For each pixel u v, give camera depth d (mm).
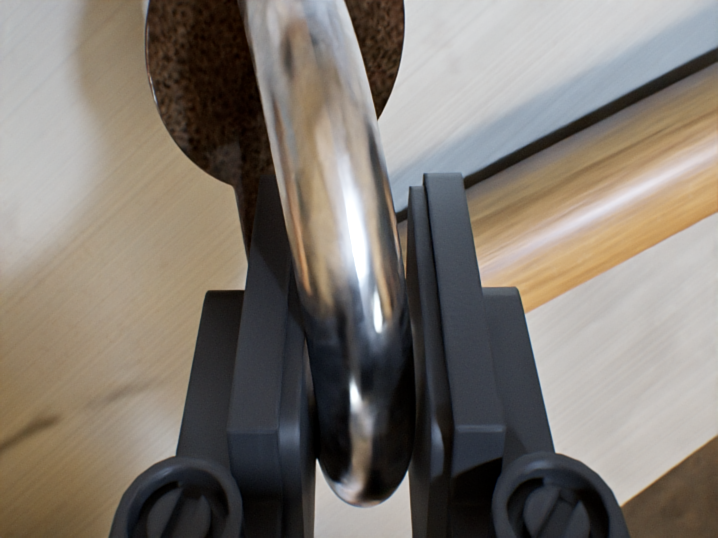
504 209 200
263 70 86
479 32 199
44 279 202
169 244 206
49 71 176
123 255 204
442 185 105
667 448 310
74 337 213
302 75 83
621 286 258
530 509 74
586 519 73
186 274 212
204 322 100
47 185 189
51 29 172
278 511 81
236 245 212
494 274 198
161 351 223
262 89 87
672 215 201
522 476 77
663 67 219
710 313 276
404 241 203
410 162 213
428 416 83
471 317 87
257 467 79
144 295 212
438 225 99
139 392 228
